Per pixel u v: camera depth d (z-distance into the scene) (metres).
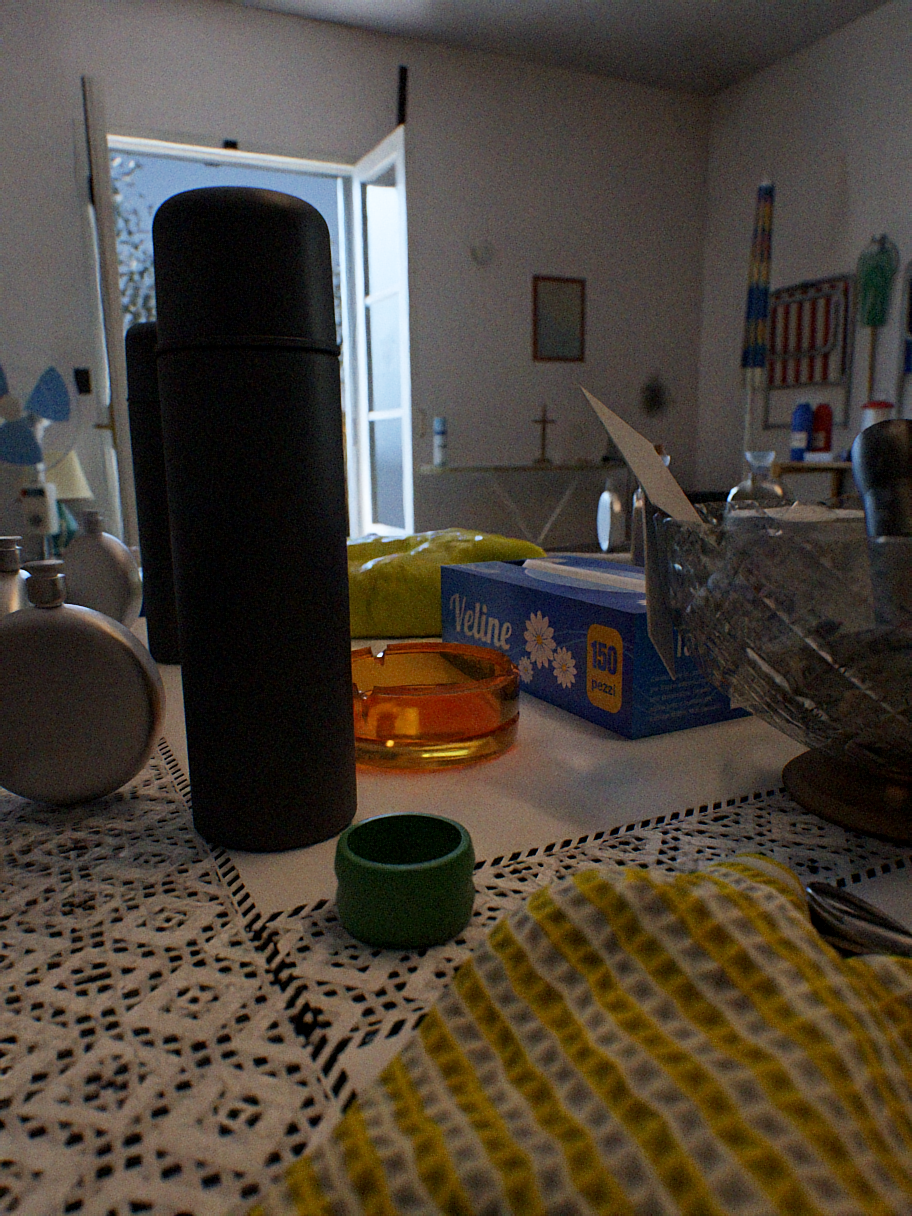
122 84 3.333
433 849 0.313
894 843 0.348
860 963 0.215
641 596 0.513
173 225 0.307
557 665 0.532
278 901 0.310
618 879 0.216
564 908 0.204
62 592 0.379
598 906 0.200
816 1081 0.160
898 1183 0.148
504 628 0.585
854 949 0.267
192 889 0.319
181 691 0.585
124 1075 0.223
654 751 0.457
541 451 4.104
